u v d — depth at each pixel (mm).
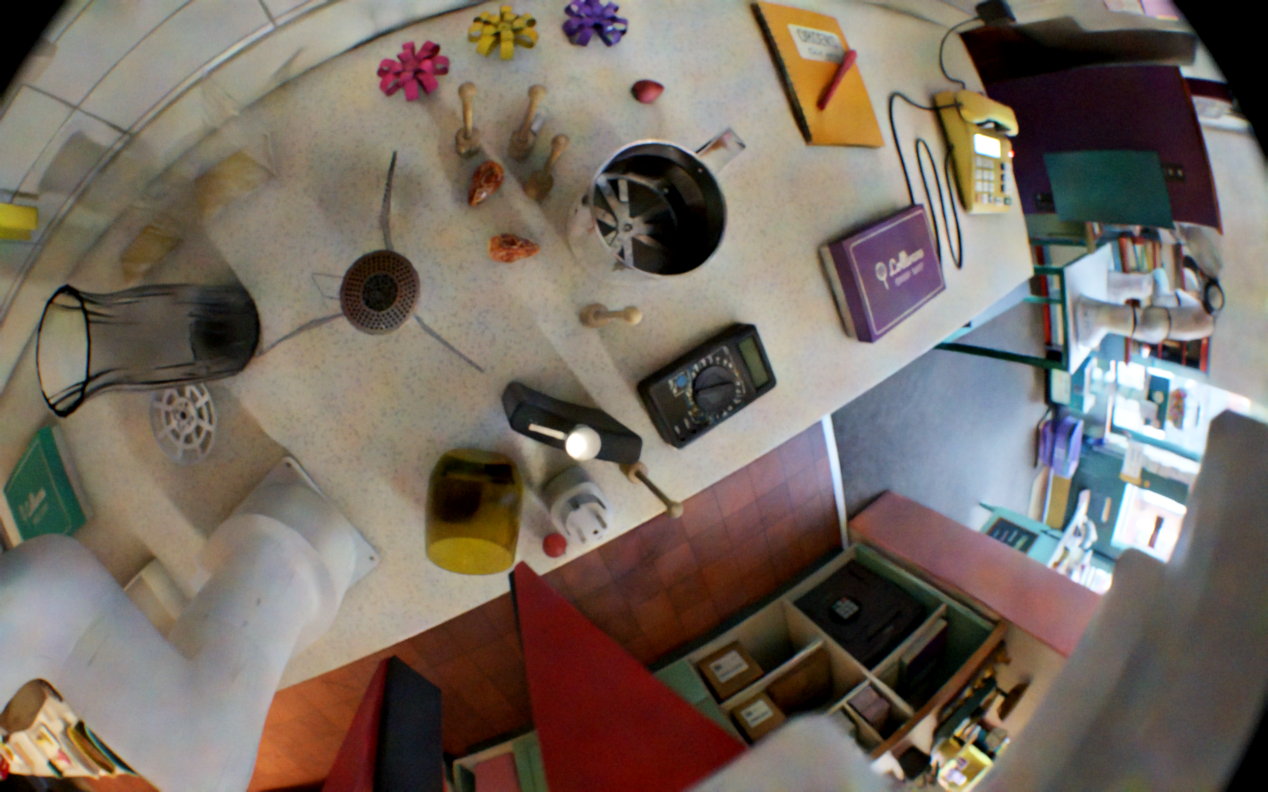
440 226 313
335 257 292
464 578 394
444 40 261
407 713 60
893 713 1061
